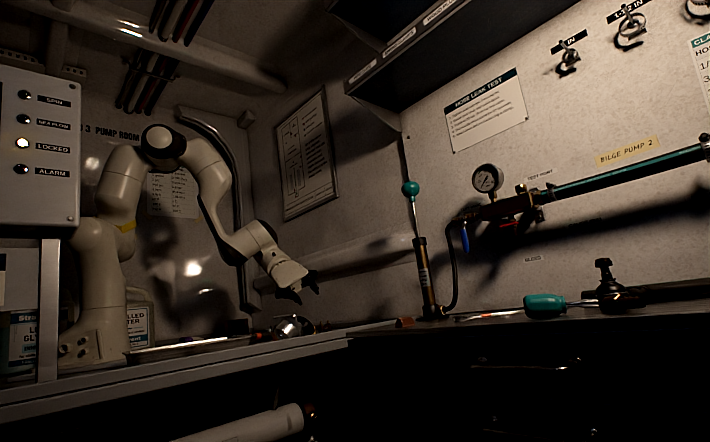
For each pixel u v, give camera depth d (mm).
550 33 814
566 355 486
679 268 643
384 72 924
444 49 867
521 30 837
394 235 1121
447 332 620
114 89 1565
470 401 585
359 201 1281
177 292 1641
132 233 1129
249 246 1176
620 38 717
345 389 1304
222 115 1863
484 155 920
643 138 686
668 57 663
